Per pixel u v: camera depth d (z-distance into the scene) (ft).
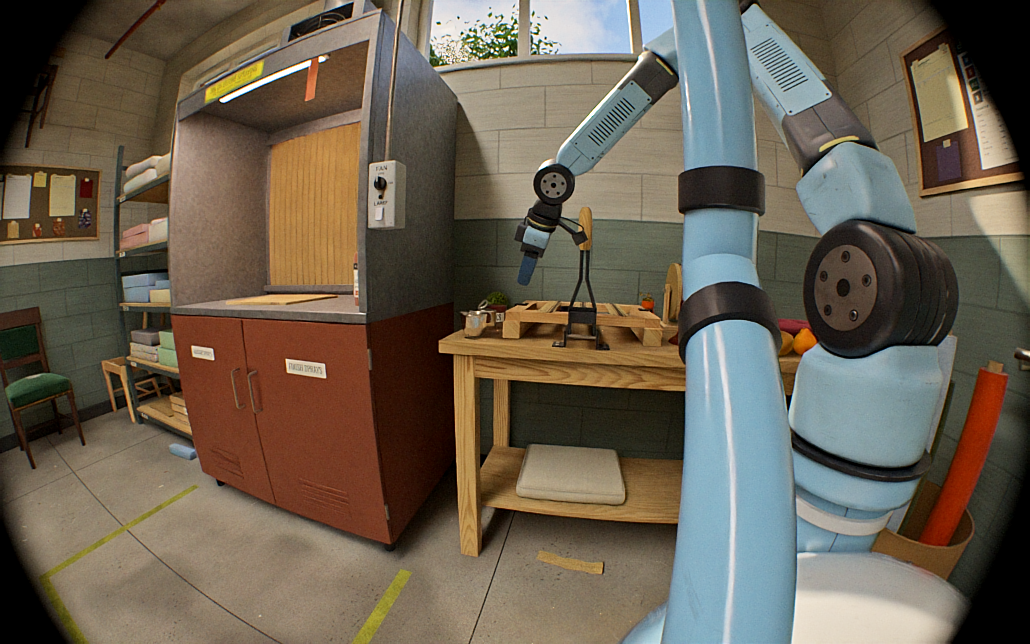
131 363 5.400
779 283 4.211
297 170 5.088
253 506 4.141
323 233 5.131
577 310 2.986
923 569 0.552
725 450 0.254
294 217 5.224
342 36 2.661
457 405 3.437
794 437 0.983
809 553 0.858
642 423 4.986
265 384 3.518
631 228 4.557
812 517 0.875
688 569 0.219
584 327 4.103
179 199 3.698
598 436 5.163
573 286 4.865
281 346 3.360
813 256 0.972
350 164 4.816
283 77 3.414
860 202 0.775
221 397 3.778
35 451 3.476
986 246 1.516
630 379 3.052
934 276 0.620
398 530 3.696
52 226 4.158
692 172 0.398
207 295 4.402
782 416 0.258
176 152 3.437
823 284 0.929
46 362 4.082
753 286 0.341
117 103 5.013
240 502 4.161
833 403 0.837
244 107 3.948
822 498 0.821
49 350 4.371
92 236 5.285
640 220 4.511
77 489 3.168
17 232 3.267
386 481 3.465
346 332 3.137
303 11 5.014
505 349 3.111
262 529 3.732
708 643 0.168
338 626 2.599
